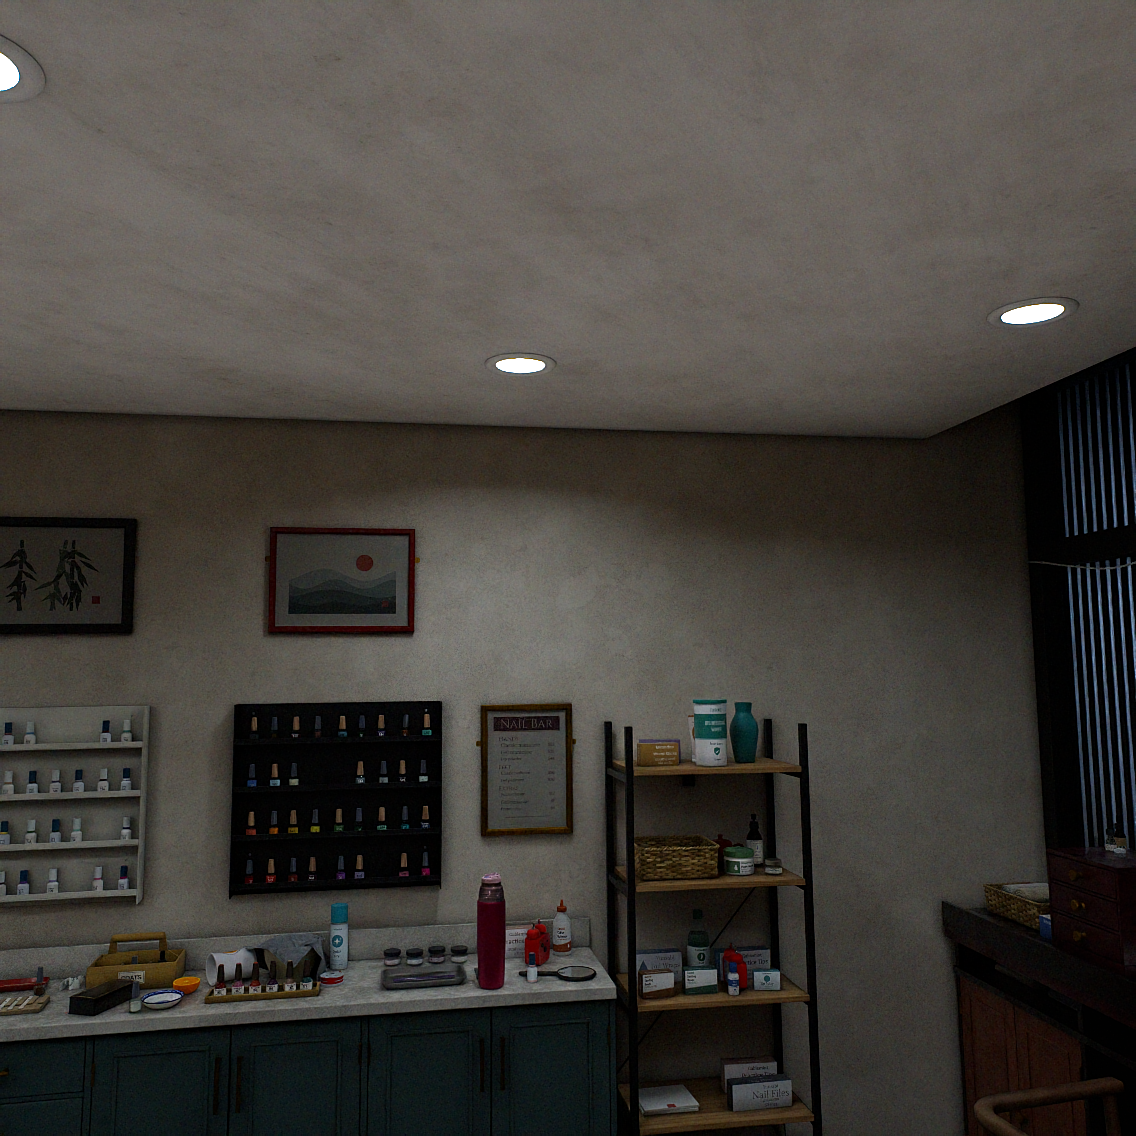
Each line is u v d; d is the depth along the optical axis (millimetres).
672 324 2405
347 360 2663
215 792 3126
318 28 1292
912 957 3443
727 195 1752
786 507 3534
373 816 3191
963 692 3573
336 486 3283
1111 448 3367
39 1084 2596
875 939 3428
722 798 3390
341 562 3253
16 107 1471
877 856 3459
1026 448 3678
